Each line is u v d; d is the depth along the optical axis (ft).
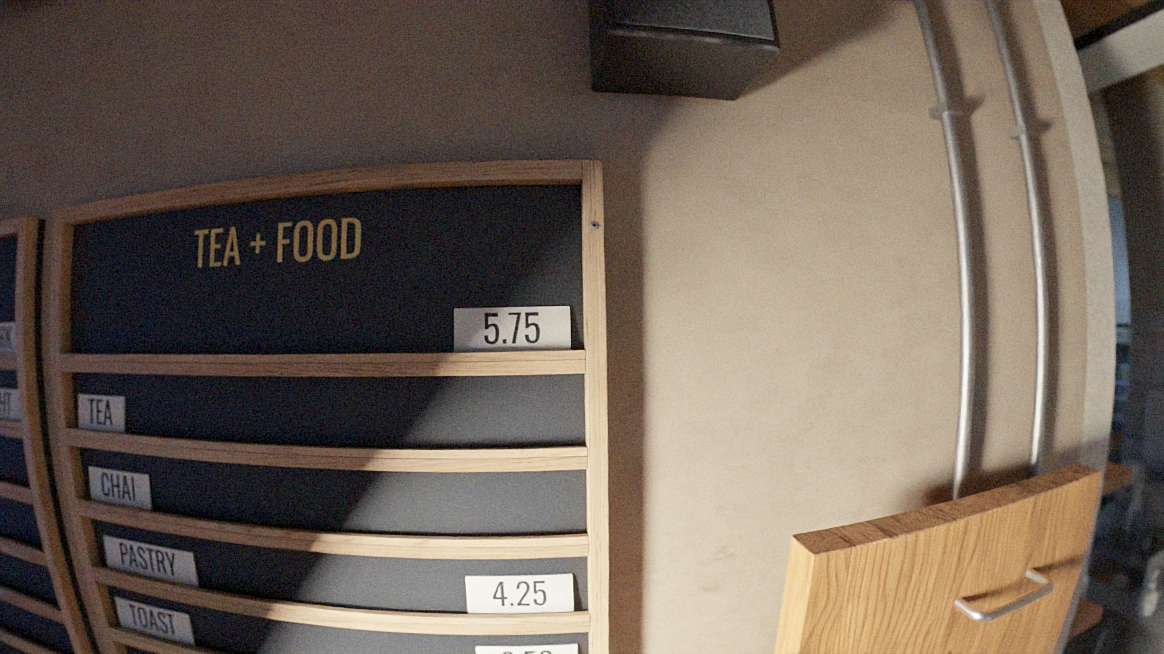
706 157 1.449
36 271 1.225
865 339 1.494
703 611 1.454
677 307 1.442
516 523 1.367
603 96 1.424
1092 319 1.611
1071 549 1.175
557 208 1.375
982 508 1.141
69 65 1.253
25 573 1.196
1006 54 1.491
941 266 1.522
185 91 1.311
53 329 1.177
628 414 1.432
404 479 1.342
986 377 1.544
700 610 1.453
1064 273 1.589
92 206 1.191
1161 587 3.189
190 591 1.222
